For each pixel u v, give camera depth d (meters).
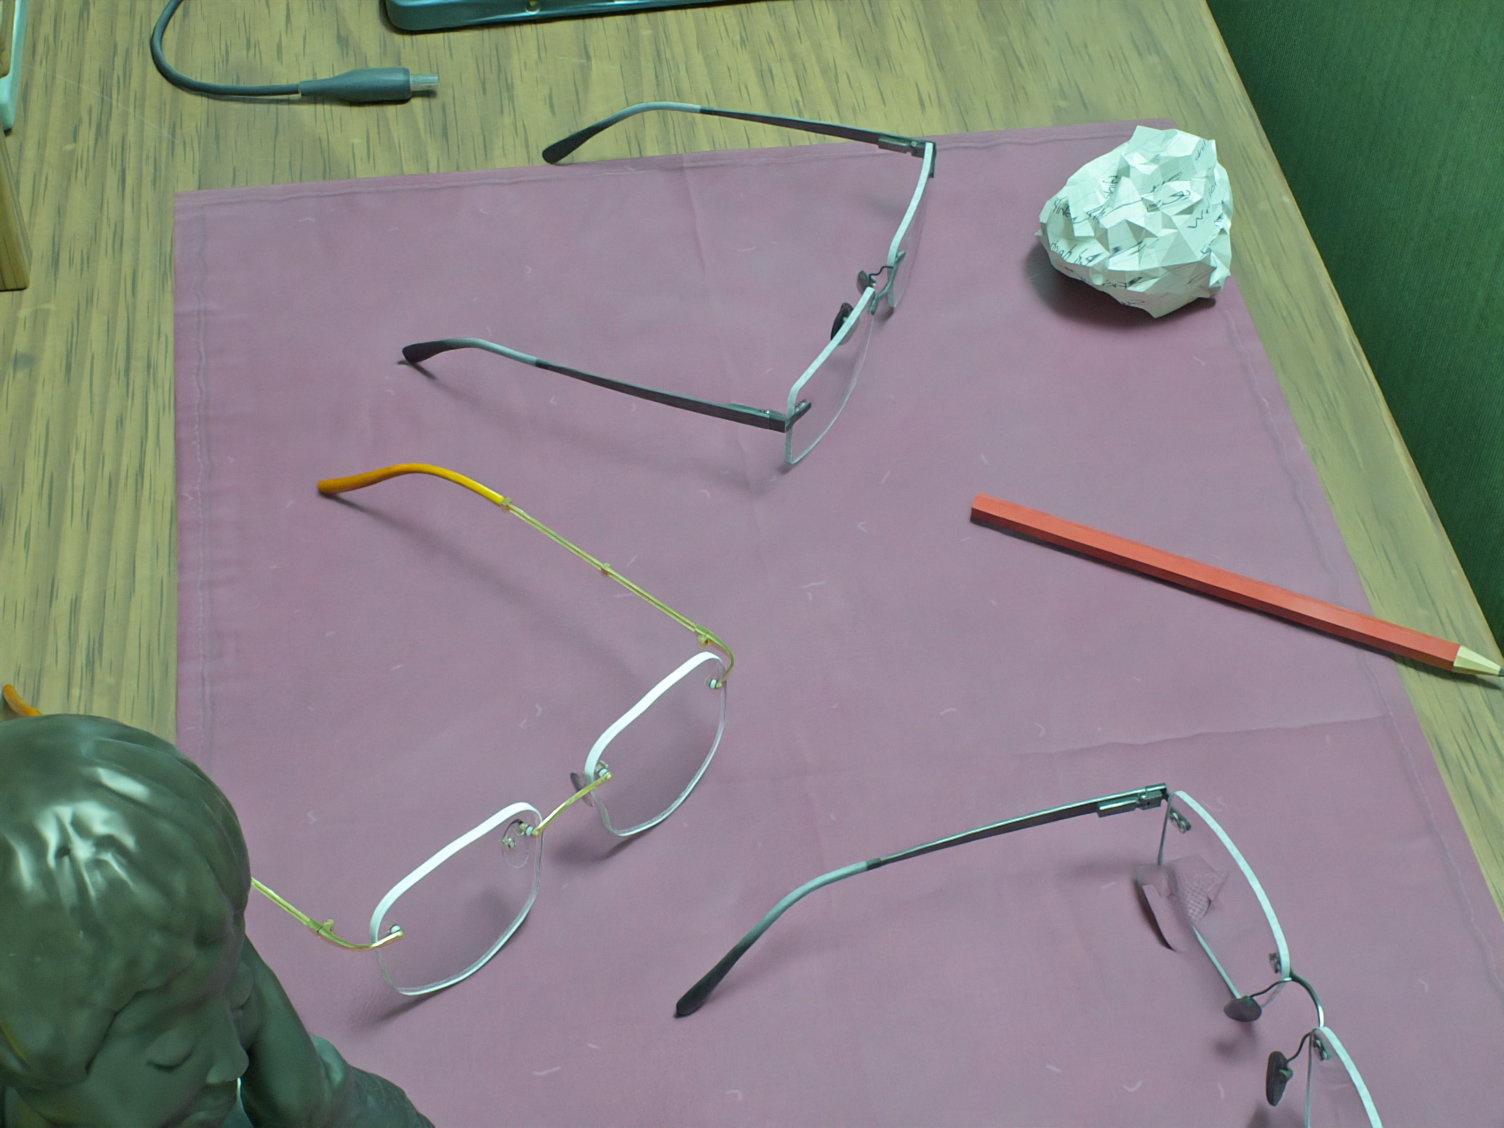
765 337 0.859
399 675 0.758
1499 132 0.888
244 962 0.471
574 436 0.827
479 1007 0.679
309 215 0.904
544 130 0.939
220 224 0.901
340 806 0.725
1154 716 0.746
